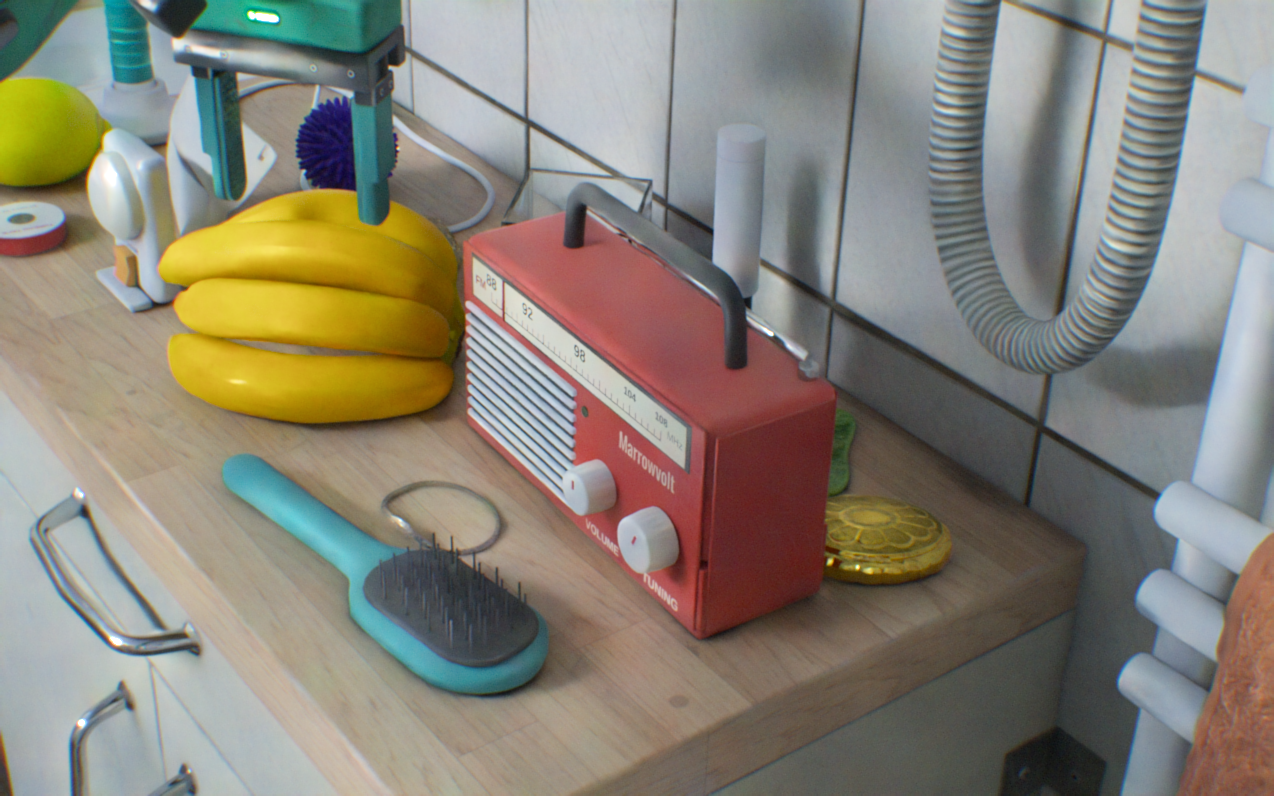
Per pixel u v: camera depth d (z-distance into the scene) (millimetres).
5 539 1327
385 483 947
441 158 1303
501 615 824
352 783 783
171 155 1141
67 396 1011
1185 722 770
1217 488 742
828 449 826
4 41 633
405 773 762
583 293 881
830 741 854
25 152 1200
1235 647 726
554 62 1199
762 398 801
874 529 889
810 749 846
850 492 952
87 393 1015
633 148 1154
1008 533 924
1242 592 713
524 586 875
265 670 835
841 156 992
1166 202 737
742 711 803
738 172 986
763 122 1039
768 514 823
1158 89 710
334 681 811
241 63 932
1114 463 893
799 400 805
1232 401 723
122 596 1112
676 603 842
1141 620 909
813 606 868
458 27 1288
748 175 987
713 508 801
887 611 866
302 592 866
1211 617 747
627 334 847
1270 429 725
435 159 1301
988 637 899
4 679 1476
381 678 814
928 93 924
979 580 889
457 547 900
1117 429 885
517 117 1260
